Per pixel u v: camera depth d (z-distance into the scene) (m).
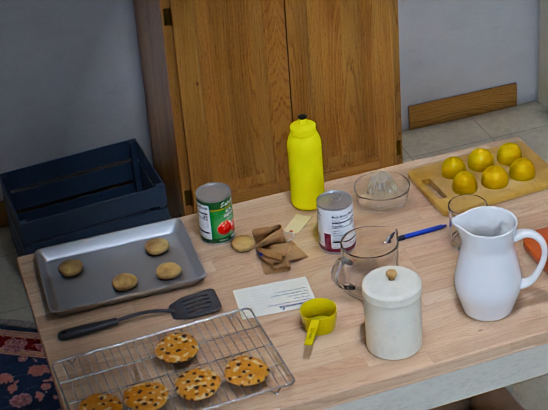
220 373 2.523
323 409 2.540
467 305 2.642
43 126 4.231
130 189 4.397
